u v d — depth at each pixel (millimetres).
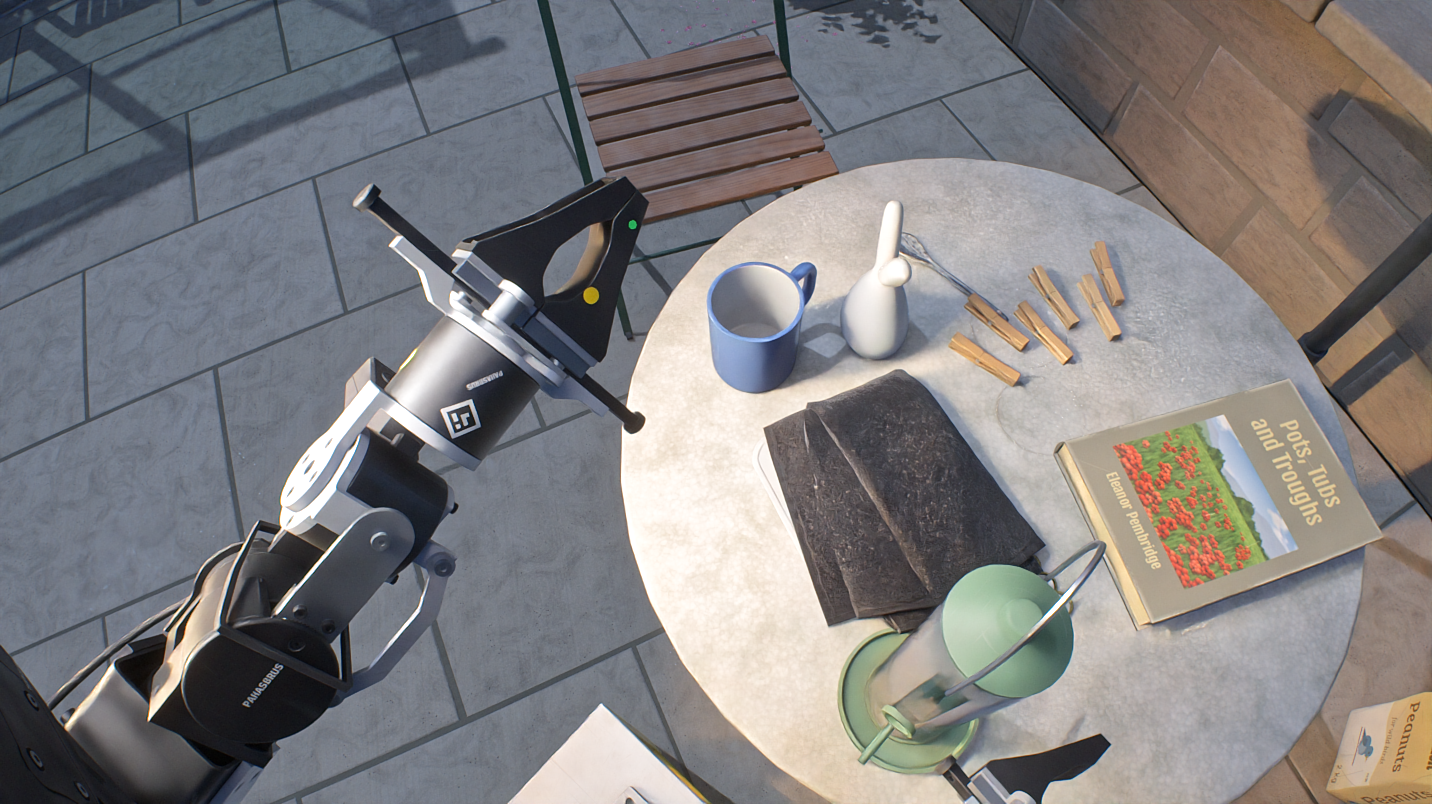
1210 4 1443
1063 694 596
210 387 1568
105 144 1941
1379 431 1455
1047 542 655
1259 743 572
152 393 1565
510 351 348
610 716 823
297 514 325
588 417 1527
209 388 1567
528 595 1361
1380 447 1468
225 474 1474
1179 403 717
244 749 320
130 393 1564
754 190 1201
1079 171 1832
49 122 1998
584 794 786
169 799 305
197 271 1716
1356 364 1457
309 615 319
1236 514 633
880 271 656
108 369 1593
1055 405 717
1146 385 727
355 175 1849
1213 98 1531
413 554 343
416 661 1306
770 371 688
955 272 791
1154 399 719
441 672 1298
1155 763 569
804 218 827
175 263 1730
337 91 1999
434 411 337
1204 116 1571
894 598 609
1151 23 1597
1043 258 799
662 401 723
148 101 2017
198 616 314
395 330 1630
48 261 1746
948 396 723
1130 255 801
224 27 2163
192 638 304
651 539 659
